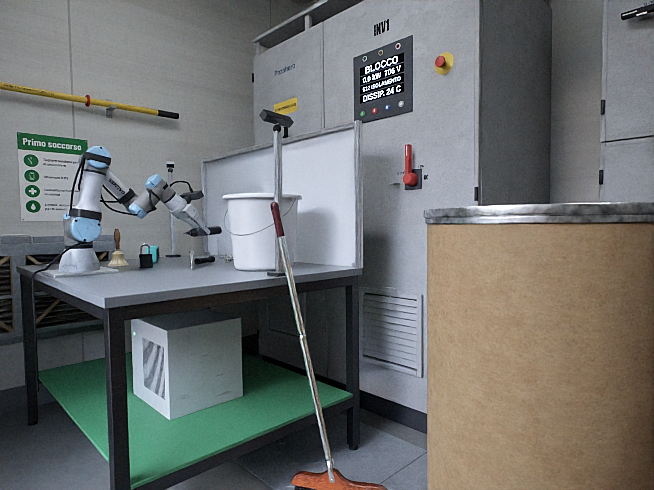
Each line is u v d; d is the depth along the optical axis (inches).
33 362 74.58
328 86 80.84
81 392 66.13
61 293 53.00
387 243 72.40
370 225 74.92
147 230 96.73
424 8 65.29
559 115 77.85
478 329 35.62
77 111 86.39
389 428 72.12
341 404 62.67
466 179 61.59
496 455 34.95
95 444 50.35
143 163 95.70
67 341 86.32
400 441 67.66
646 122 55.86
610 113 58.67
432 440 42.26
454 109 62.46
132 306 41.76
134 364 64.64
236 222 60.99
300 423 57.26
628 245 31.22
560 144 77.95
